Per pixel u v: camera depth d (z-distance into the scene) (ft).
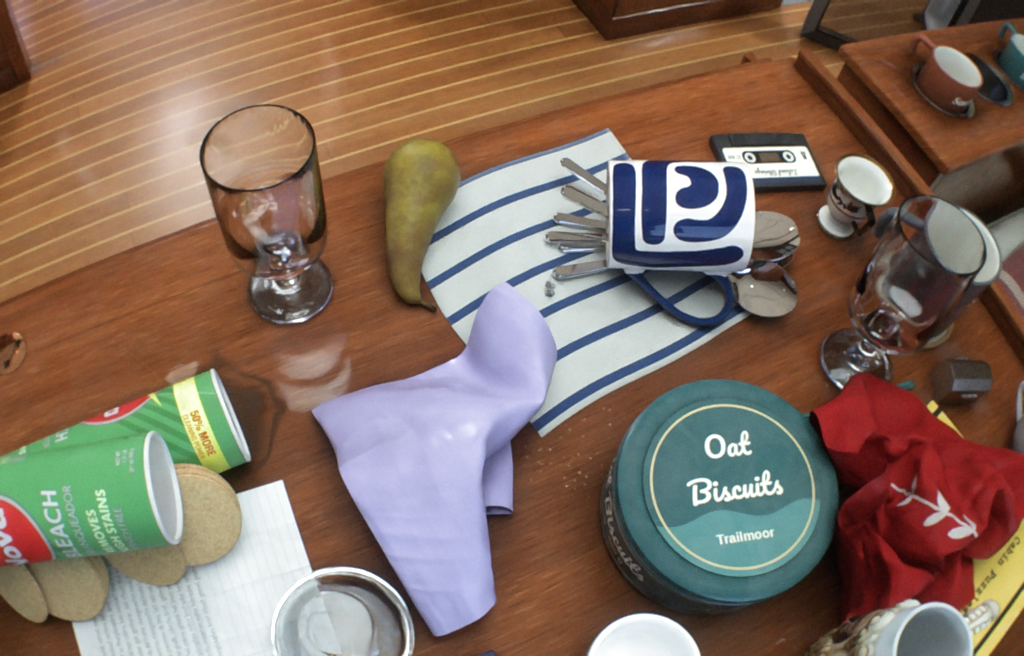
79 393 1.758
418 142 1.965
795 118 2.447
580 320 1.990
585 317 1.996
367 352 1.893
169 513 1.391
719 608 1.560
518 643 1.598
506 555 1.690
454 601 1.501
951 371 1.906
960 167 2.794
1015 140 2.920
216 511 1.539
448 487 1.518
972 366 1.914
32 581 1.365
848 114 2.430
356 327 1.923
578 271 2.032
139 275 1.933
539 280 2.036
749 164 2.274
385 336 1.919
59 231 4.735
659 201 1.822
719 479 1.585
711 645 1.626
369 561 1.653
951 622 1.281
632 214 1.829
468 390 1.734
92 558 1.433
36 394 1.741
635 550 1.534
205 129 5.249
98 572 1.432
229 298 1.927
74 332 1.835
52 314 1.852
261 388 1.820
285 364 1.856
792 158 2.308
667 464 1.591
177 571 1.523
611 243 1.864
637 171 1.860
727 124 2.392
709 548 1.512
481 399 1.655
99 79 5.438
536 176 2.201
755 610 1.671
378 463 1.553
